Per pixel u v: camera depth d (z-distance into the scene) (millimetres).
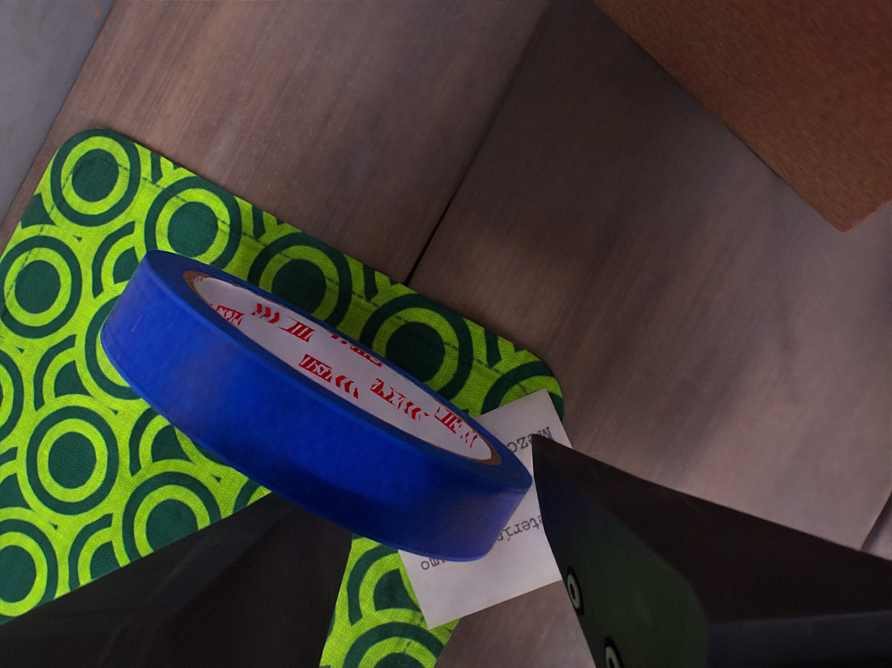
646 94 203
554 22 211
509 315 206
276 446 112
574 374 201
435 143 216
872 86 132
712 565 75
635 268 200
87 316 233
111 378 229
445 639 199
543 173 208
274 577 102
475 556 138
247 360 112
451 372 205
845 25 126
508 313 206
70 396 232
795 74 150
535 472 145
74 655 71
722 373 192
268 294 190
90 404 230
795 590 70
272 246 221
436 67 218
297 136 226
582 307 202
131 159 235
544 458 128
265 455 112
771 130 177
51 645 72
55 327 235
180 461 221
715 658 68
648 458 194
